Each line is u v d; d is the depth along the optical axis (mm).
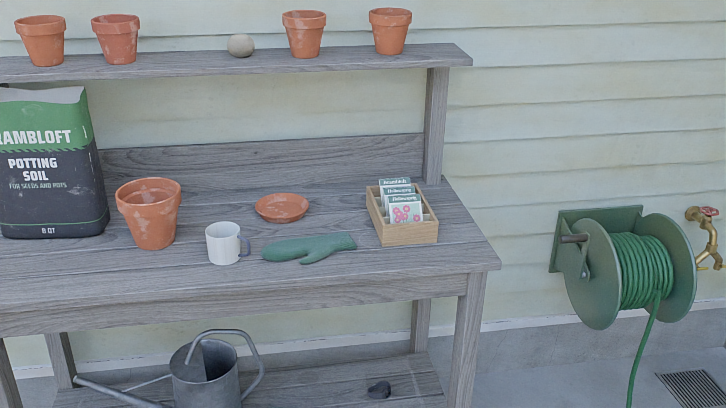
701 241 2331
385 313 2247
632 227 2226
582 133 2045
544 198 2134
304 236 1657
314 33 1613
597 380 2409
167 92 1778
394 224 1595
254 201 1828
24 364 2090
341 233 1635
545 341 2414
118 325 1499
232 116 1832
